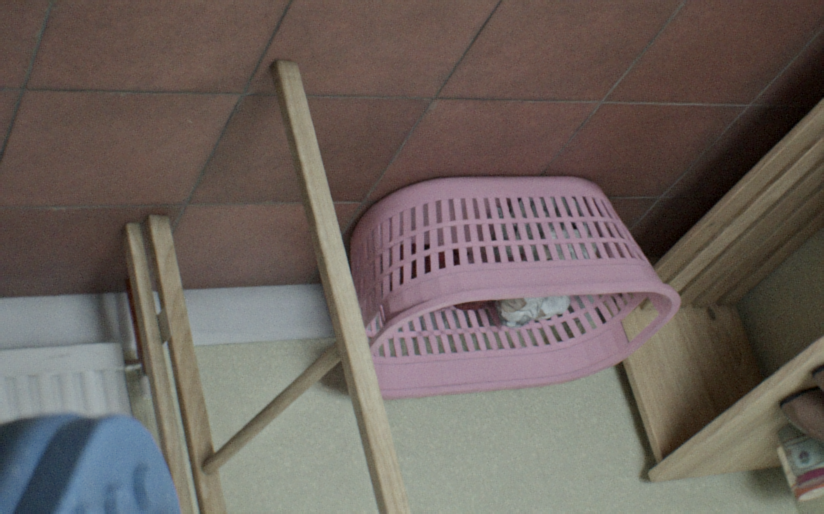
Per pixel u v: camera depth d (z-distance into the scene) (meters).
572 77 2.336
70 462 0.097
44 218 2.270
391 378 2.609
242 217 2.434
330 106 2.218
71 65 1.961
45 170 2.158
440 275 2.362
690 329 2.969
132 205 2.307
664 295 2.607
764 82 2.522
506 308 2.628
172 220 2.380
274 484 2.496
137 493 0.103
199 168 2.268
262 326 2.625
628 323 2.909
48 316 2.465
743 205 2.634
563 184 2.592
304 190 1.986
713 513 2.846
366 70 2.161
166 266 2.308
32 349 2.331
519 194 2.533
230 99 2.130
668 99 2.482
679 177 2.749
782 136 2.719
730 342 2.996
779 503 2.926
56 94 2.007
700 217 2.930
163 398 2.215
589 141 2.533
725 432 2.612
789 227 2.777
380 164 2.407
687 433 2.829
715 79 2.467
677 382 2.884
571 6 2.163
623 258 2.528
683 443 2.813
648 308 2.936
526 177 2.569
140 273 2.308
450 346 2.792
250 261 2.574
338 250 1.952
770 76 2.510
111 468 0.100
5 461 0.097
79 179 2.203
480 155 2.472
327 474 2.547
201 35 1.982
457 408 2.727
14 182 2.163
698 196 2.843
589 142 2.537
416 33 2.114
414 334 2.665
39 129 2.066
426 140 2.381
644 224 2.886
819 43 2.458
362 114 2.261
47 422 0.101
